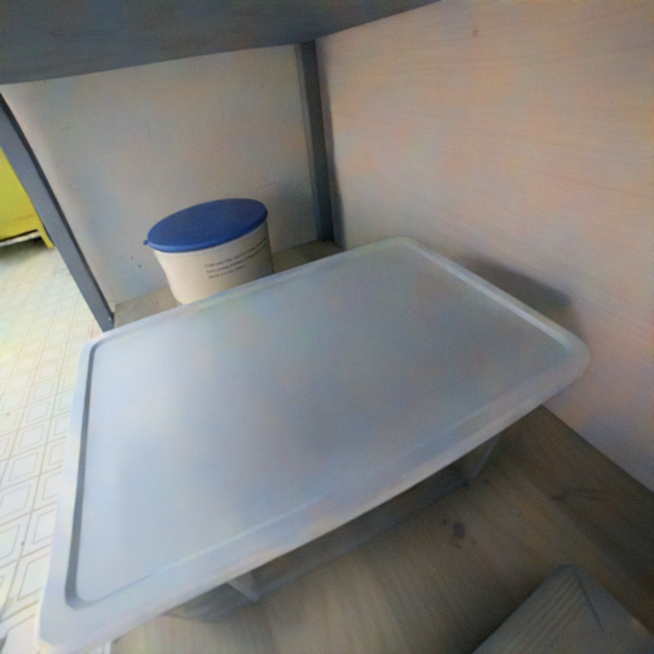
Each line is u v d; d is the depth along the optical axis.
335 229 0.918
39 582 0.457
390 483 0.205
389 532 0.330
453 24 0.380
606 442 0.383
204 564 0.176
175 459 0.236
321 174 0.788
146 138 0.667
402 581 0.292
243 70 0.676
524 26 0.313
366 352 0.304
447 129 0.455
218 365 0.311
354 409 0.257
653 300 0.294
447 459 0.219
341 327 0.335
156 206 0.746
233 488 0.215
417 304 0.351
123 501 0.212
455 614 0.267
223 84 0.675
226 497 0.210
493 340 0.297
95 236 0.718
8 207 1.396
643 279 0.297
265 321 0.356
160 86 0.629
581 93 0.290
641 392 0.329
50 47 0.293
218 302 0.397
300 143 0.812
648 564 0.278
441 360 0.286
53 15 0.210
